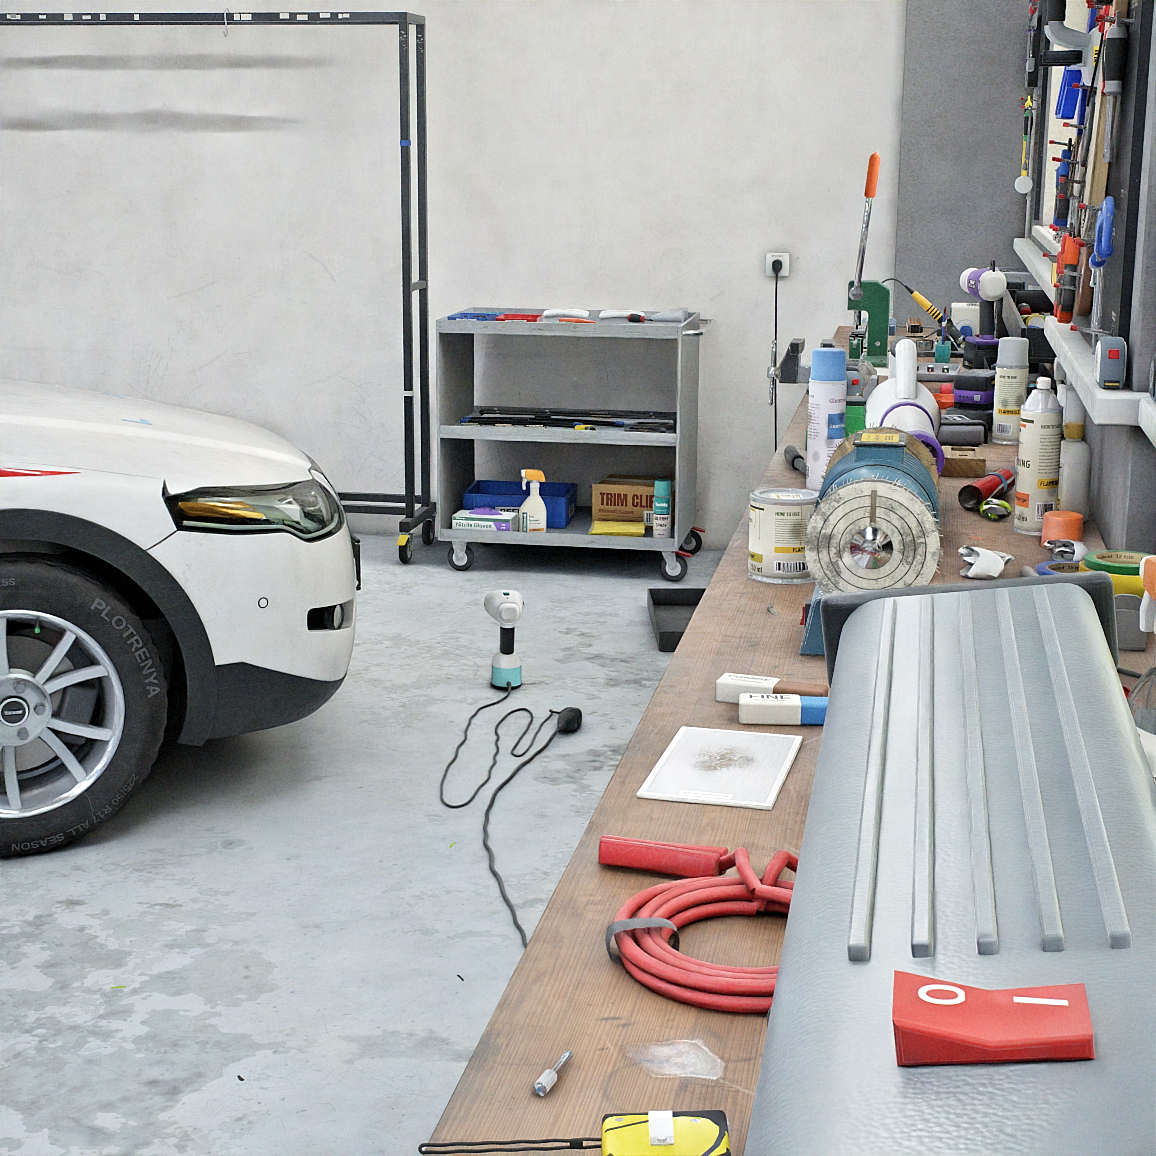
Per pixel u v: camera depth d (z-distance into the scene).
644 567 7.034
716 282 7.118
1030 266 5.571
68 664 4.198
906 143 6.749
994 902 0.278
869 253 6.993
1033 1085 0.228
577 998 1.385
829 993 0.260
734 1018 1.356
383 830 4.364
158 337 7.569
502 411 7.198
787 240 7.037
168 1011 3.461
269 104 7.279
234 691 4.292
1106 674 0.394
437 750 4.932
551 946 1.473
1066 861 0.295
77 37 7.359
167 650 4.591
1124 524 2.725
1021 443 2.995
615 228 7.143
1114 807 0.315
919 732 0.360
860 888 0.288
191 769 4.772
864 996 0.257
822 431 3.291
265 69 7.252
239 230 7.411
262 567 4.260
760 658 2.288
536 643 5.974
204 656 4.227
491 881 4.071
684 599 6.442
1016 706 0.368
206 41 7.270
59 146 7.469
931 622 0.441
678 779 1.845
